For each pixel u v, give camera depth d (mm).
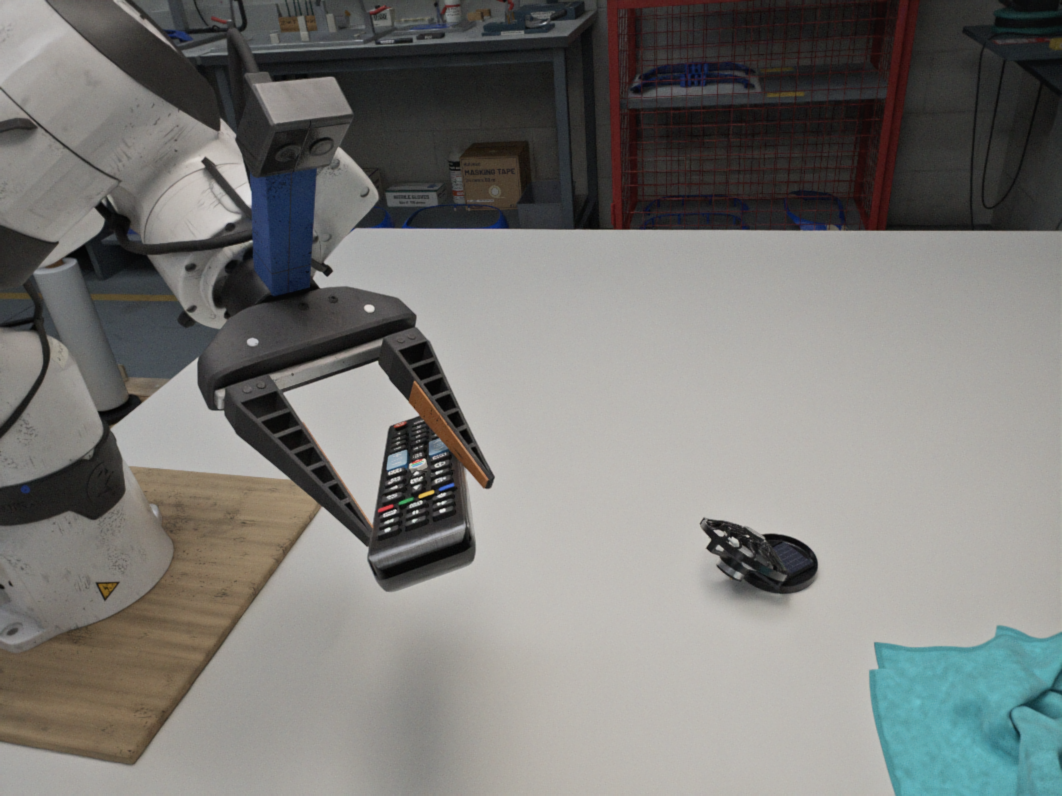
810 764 555
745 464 849
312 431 971
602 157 3586
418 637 679
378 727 607
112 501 701
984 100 3180
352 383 1066
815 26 3165
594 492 828
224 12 3549
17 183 414
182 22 3488
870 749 561
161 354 2958
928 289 1171
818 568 712
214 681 657
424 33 3011
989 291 1150
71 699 639
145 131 438
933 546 724
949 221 3434
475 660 654
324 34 3120
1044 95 2893
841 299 1166
